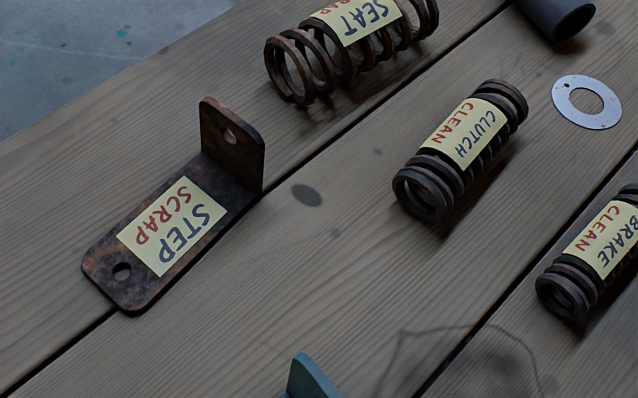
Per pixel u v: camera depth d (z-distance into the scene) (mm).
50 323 413
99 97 528
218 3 1828
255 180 462
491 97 499
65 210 463
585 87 566
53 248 444
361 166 502
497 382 407
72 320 415
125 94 531
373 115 534
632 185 474
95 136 504
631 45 604
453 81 562
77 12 1772
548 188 500
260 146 432
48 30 1724
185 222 456
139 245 443
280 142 511
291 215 472
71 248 445
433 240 466
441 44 589
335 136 521
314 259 451
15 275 431
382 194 487
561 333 429
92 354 403
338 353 412
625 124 544
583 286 420
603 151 525
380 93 549
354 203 481
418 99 547
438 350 417
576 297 413
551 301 436
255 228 463
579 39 604
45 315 416
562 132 535
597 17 625
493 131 481
